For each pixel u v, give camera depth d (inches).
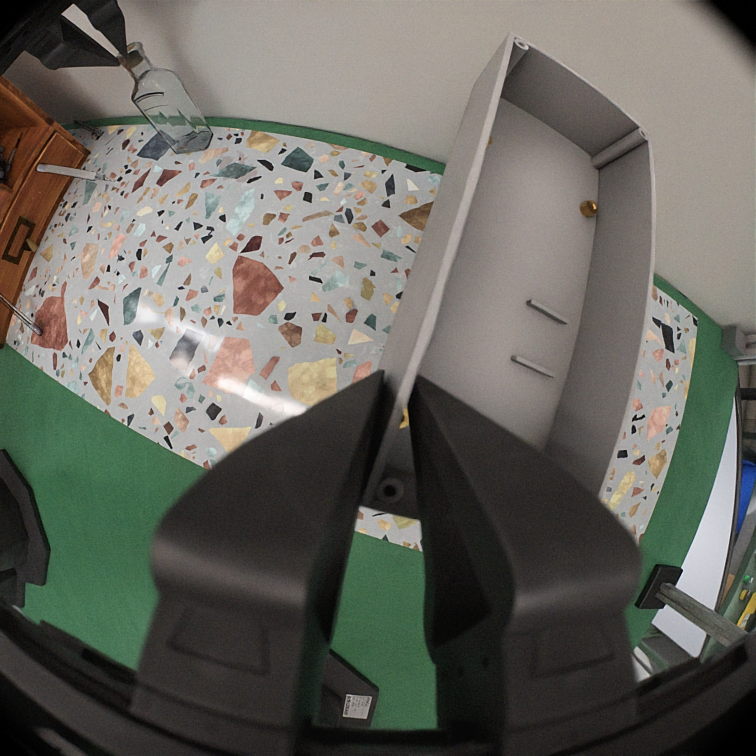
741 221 5.60
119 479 10.96
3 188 7.40
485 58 5.90
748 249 6.23
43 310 11.12
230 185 11.22
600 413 4.36
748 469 32.35
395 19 5.41
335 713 9.21
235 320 11.07
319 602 2.40
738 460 17.50
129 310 11.09
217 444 10.96
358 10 5.30
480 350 5.07
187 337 11.06
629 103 5.02
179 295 11.10
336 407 2.76
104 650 10.68
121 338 11.07
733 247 6.74
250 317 11.07
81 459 10.98
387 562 10.88
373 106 9.26
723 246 7.09
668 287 11.14
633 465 10.90
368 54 6.92
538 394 5.30
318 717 8.44
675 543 10.82
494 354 5.12
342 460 2.01
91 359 11.05
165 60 7.54
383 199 11.18
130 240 11.18
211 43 6.85
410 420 3.85
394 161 11.23
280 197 11.19
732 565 32.75
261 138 11.28
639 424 10.95
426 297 3.48
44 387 11.06
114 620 10.75
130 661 10.68
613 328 4.51
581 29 3.75
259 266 11.12
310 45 6.88
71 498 10.93
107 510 10.92
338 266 11.11
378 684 10.71
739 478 17.41
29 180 8.61
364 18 5.56
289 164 11.23
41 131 8.00
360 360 11.03
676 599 9.05
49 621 10.69
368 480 3.32
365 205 11.17
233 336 11.05
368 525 10.88
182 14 5.31
